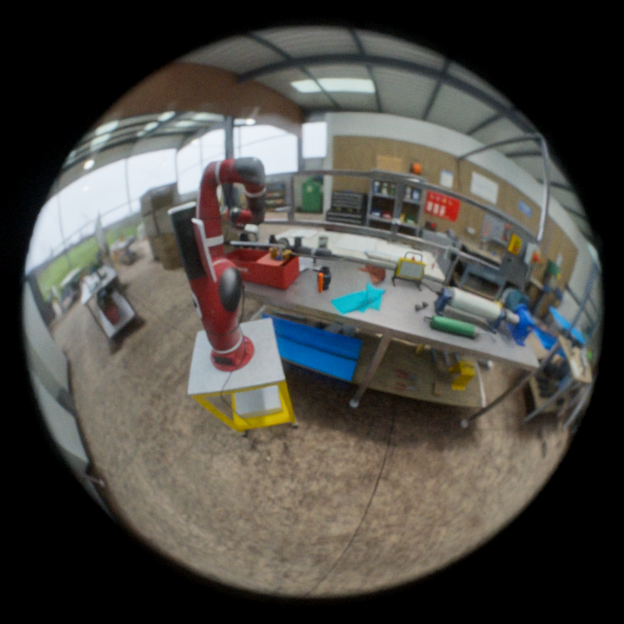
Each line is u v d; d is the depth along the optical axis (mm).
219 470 786
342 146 2263
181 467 714
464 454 746
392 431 1058
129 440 687
